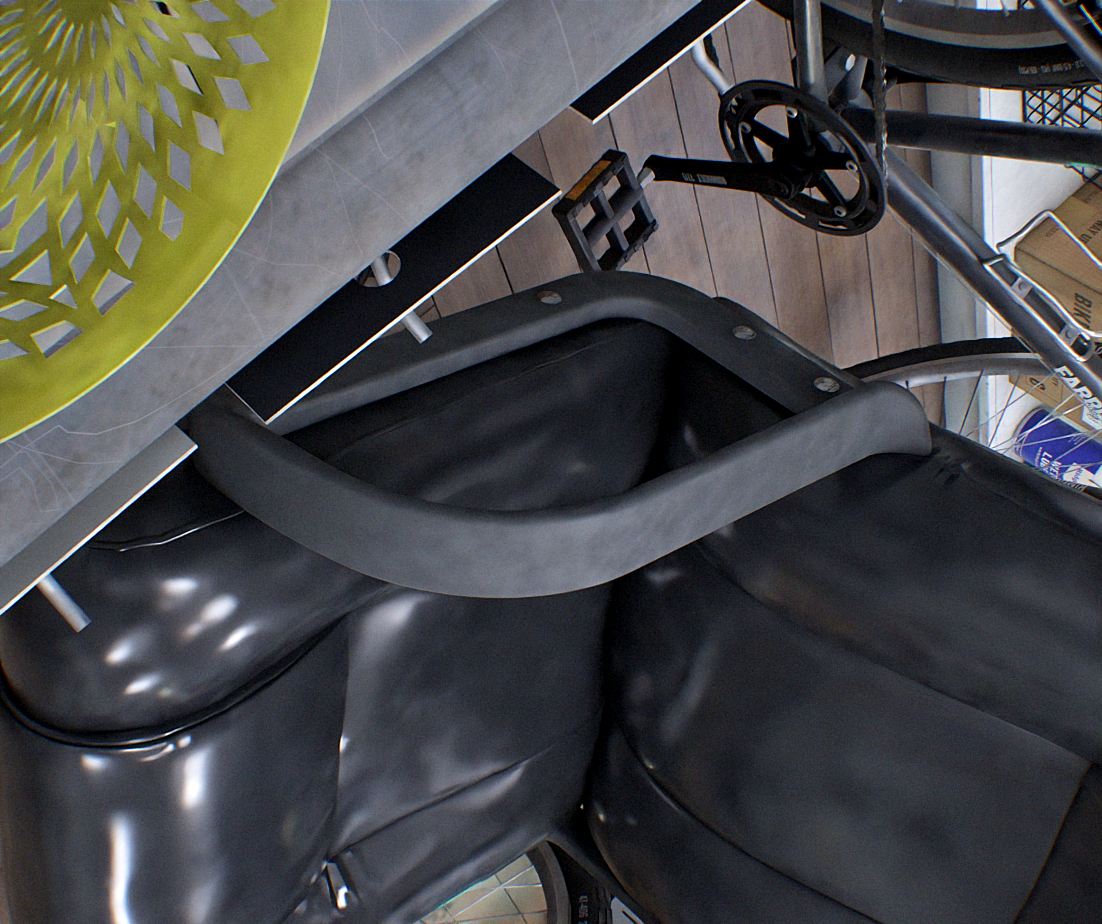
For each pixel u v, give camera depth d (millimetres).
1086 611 977
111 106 215
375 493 858
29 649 901
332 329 392
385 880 1230
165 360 337
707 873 1260
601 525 876
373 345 1033
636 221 1661
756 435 948
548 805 1333
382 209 356
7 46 230
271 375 388
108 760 926
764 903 1240
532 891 2639
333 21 321
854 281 2323
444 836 1263
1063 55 1268
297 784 1081
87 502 365
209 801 985
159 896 1007
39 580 357
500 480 1050
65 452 331
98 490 366
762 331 1111
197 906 1035
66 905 991
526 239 1797
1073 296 2344
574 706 1315
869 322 2414
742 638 1164
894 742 1135
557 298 1103
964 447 1057
